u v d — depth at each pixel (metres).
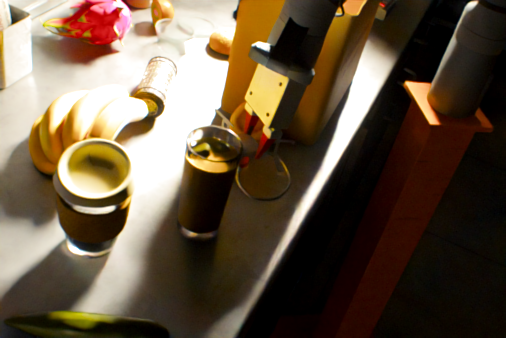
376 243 1.445
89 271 0.805
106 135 0.885
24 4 1.177
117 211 0.768
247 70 1.066
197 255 0.867
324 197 1.721
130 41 1.216
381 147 2.750
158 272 0.830
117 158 0.784
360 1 1.234
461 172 2.760
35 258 0.799
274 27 0.892
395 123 2.918
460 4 3.632
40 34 1.159
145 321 0.724
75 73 1.099
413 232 1.442
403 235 1.440
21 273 0.778
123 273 0.815
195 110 1.106
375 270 1.503
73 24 1.137
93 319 0.715
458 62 1.178
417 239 1.462
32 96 1.027
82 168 0.769
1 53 0.977
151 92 1.025
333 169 1.083
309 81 0.860
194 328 0.781
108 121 0.891
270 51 0.854
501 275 2.339
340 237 2.276
